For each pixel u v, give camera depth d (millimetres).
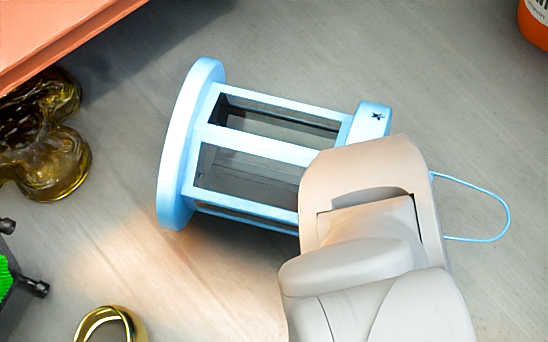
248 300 896
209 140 834
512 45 990
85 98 979
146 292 901
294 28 1004
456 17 1004
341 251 556
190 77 836
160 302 897
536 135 951
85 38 898
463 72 980
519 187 931
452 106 966
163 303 897
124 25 1011
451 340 465
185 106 822
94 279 907
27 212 934
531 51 987
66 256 916
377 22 1004
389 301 477
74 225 928
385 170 728
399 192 720
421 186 709
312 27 1004
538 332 878
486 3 1010
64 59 997
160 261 912
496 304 888
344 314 477
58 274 910
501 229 916
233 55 994
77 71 991
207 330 886
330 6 1013
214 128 835
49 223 929
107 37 1006
